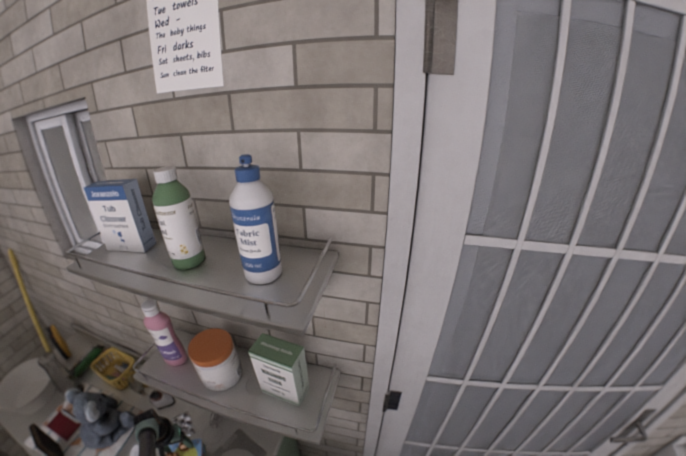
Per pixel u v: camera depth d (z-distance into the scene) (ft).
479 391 2.022
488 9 0.948
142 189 1.802
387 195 1.411
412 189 1.352
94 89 1.524
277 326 1.123
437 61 1.094
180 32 1.247
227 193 1.637
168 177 1.272
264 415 1.786
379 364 1.999
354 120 1.280
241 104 1.367
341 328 1.926
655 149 0.976
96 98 1.553
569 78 1.001
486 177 1.303
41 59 1.510
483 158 1.267
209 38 1.236
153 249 1.661
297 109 1.317
